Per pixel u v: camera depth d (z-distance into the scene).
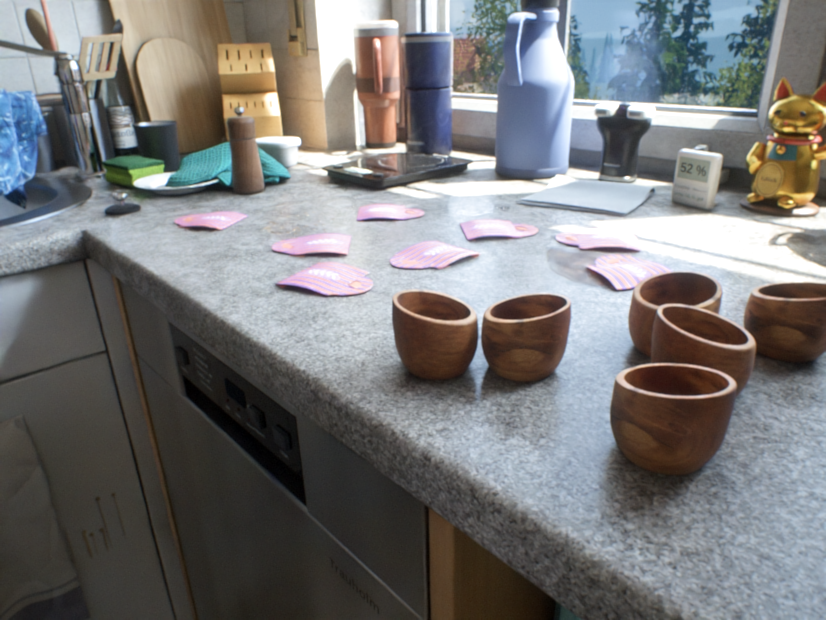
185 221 0.826
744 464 0.336
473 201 0.895
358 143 1.420
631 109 0.924
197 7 1.370
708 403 0.301
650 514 0.303
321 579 0.579
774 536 0.288
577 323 0.506
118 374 0.916
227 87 1.266
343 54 1.327
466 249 0.692
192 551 0.950
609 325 0.501
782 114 0.754
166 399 0.808
